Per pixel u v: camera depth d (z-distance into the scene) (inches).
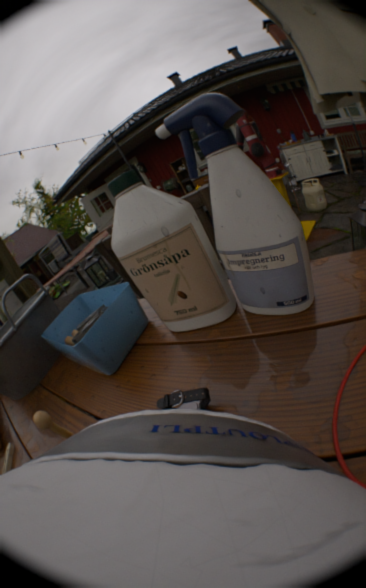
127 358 10.75
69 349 9.30
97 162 154.86
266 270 7.06
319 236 65.28
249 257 7.11
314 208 82.43
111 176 198.69
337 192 90.54
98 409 8.25
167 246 7.70
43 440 7.29
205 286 8.61
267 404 5.41
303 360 5.98
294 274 6.72
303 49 8.30
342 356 5.17
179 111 5.11
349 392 4.13
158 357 9.73
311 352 6.03
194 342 9.68
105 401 8.56
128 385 8.93
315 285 8.41
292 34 7.22
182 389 7.49
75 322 15.37
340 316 6.38
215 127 5.12
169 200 7.31
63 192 180.90
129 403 7.92
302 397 4.96
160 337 11.01
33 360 12.51
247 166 5.58
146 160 178.68
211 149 5.52
